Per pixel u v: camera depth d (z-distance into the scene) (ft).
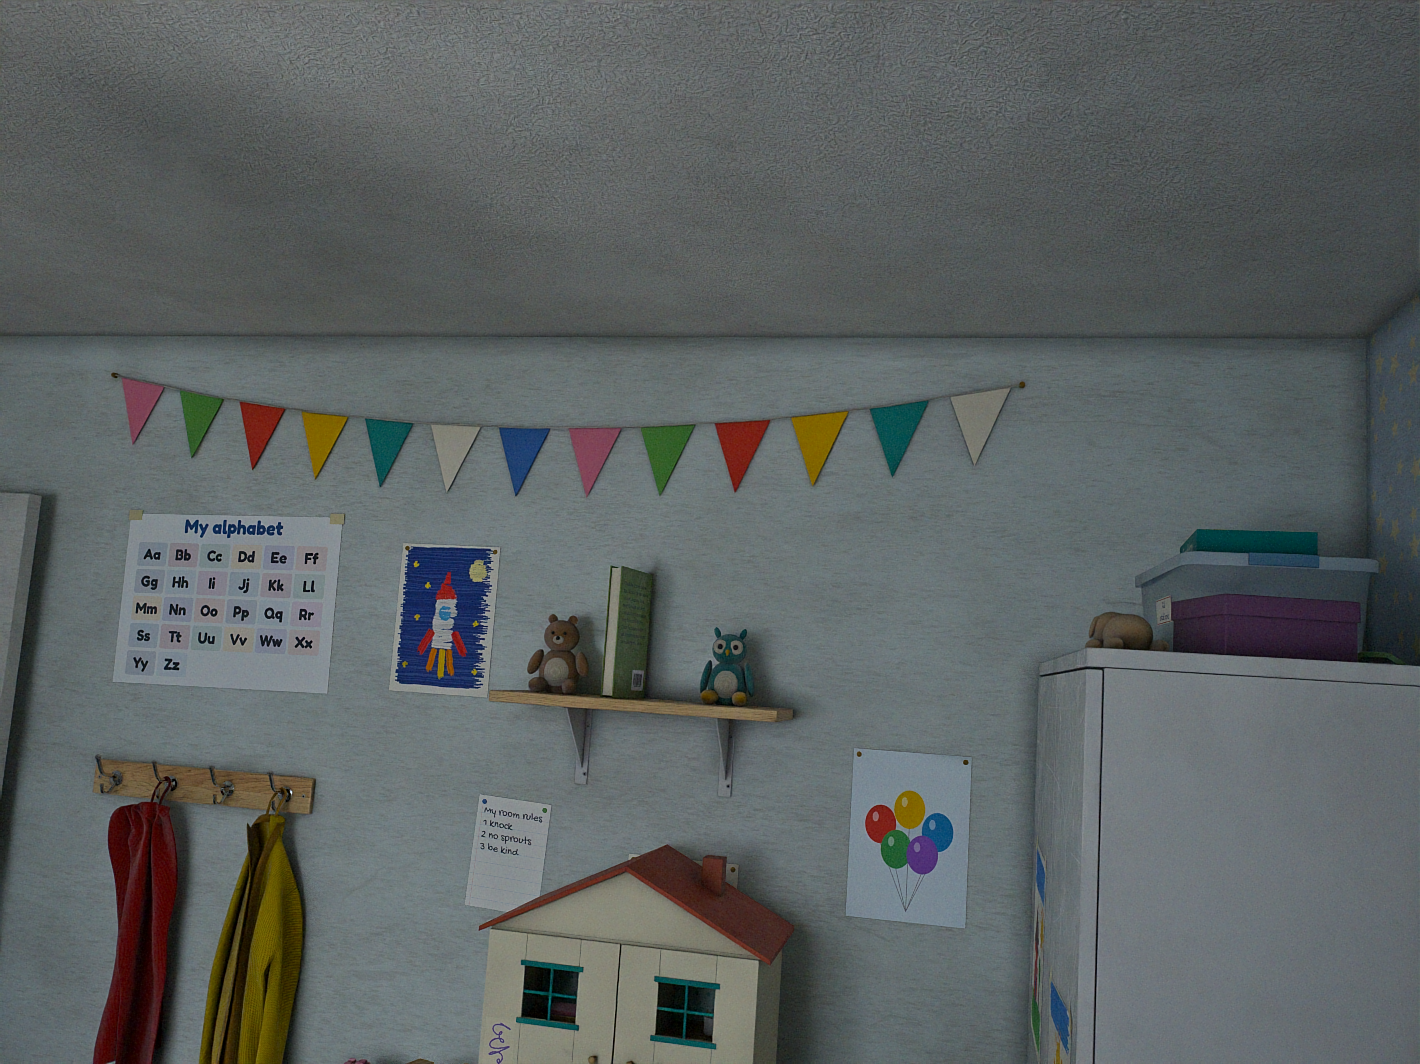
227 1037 7.074
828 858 6.878
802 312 6.836
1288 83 4.006
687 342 7.485
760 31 3.900
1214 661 4.155
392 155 5.057
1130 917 4.099
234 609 7.902
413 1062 6.556
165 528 8.096
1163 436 6.799
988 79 4.109
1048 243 5.555
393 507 7.762
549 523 7.518
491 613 7.513
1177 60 3.909
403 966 7.331
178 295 7.313
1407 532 5.908
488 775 7.380
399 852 7.435
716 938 5.886
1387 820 3.972
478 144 4.894
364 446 7.866
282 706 7.739
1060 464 6.900
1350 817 3.997
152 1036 7.440
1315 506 6.578
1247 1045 3.970
